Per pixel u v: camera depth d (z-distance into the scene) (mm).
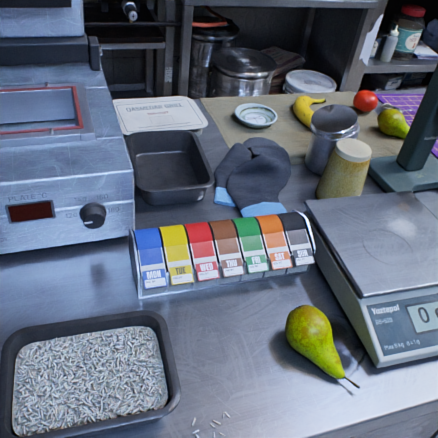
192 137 874
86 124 671
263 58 2250
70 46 788
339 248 640
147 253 608
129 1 1938
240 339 591
